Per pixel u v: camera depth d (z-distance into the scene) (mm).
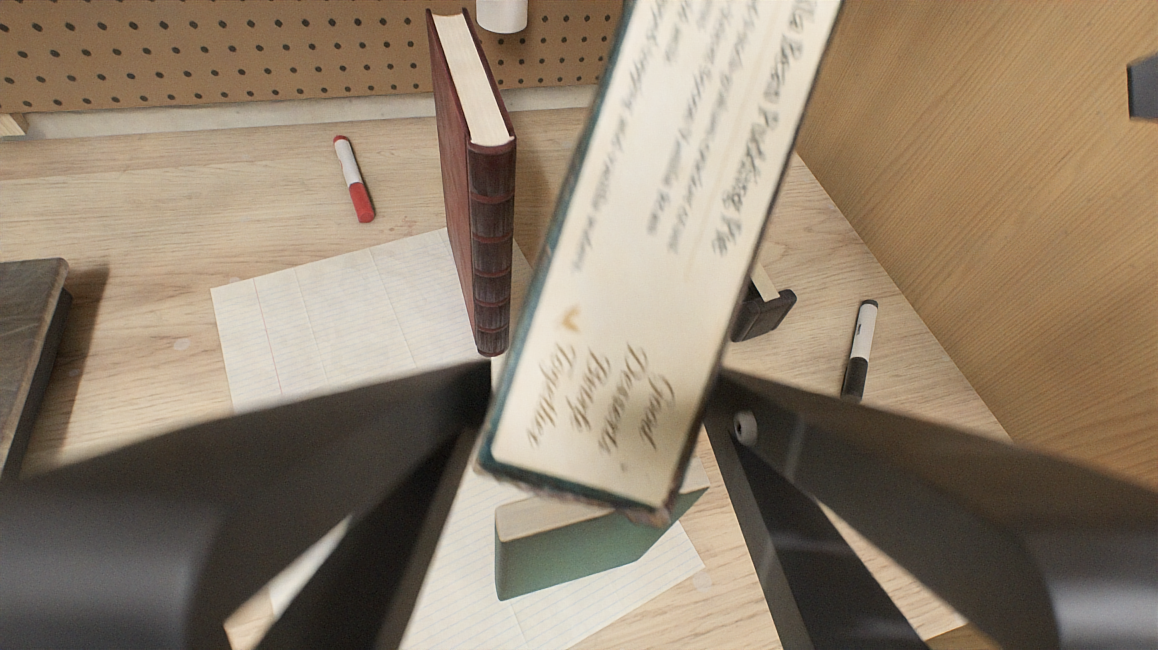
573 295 86
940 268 645
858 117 735
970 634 670
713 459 489
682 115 85
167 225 562
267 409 65
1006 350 582
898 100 671
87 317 492
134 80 563
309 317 520
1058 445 543
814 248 663
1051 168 517
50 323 441
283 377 482
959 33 586
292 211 594
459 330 532
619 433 89
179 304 512
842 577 76
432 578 406
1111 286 483
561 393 87
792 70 85
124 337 486
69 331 483
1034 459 54
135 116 623
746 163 86
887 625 71
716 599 422
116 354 476
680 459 89
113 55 540
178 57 557
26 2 488
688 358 88
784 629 77
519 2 543
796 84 85
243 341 497
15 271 451
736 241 87
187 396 462
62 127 611
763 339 574
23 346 416
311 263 556
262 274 542
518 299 563
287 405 68
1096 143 480
